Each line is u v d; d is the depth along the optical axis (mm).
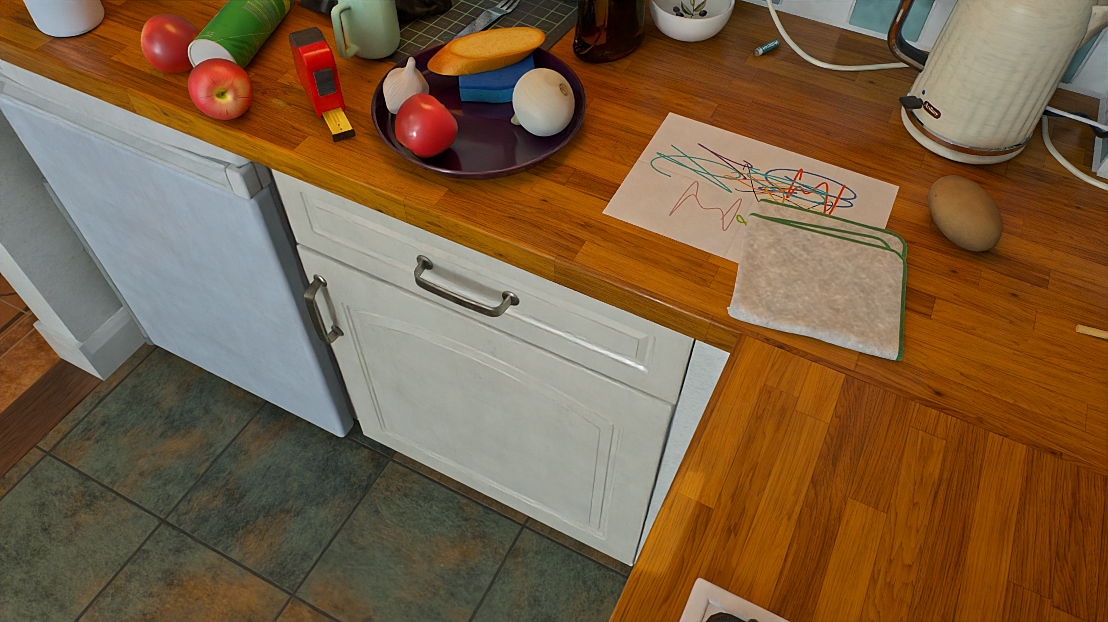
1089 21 841
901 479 701
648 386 984
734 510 680
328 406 1585
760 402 748
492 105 1013
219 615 1492
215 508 1625
